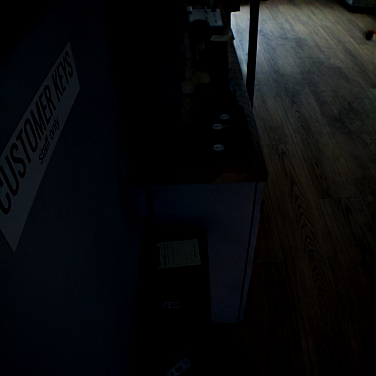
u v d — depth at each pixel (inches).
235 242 38.64
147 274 32.40
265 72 113.23
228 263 41.28
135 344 27.76
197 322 28.95
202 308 29.83
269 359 51.07
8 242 8.19
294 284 59.89
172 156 33.60
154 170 32.33
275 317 55.86
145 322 29.10
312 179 77.69
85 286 14.05
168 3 23.07
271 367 50.18
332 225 68.45
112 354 17.60
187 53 49.58
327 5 165.16
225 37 42.48
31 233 9.52
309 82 108.15
